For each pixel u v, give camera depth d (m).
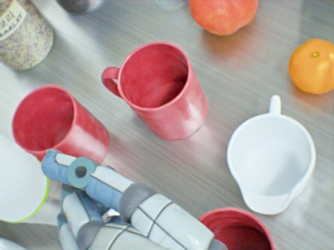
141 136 0.566
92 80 0.616
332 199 0.479
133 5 0.644
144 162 0.552
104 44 0.633
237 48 0.574
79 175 0.241
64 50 0.648
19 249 0.506
